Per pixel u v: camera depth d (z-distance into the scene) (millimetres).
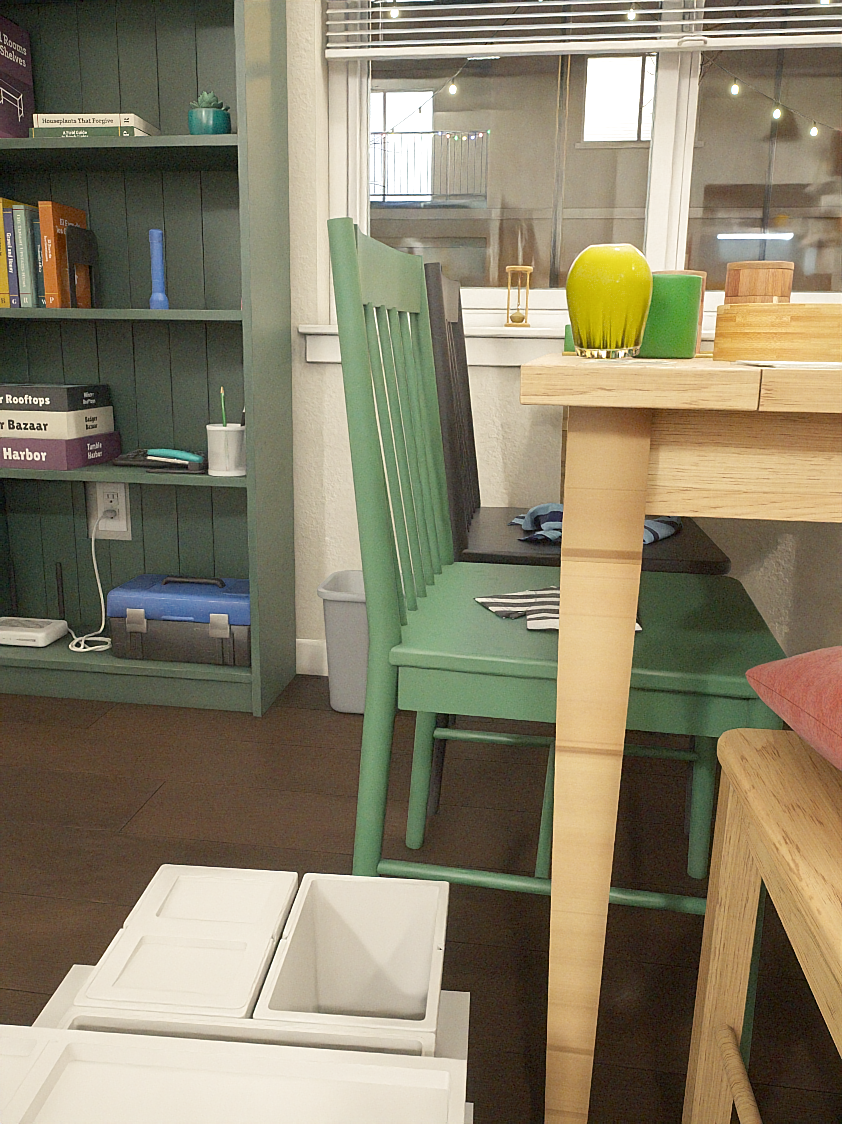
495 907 1270
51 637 2048
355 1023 730
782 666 687
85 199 1970
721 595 1169
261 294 1770
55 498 2133
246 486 1802
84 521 2135
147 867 1352
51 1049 647
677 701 912
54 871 1338
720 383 611
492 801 1565
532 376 628
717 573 1358
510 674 927
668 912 1265
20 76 1853
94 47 1897
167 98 1898
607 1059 1002
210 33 1857
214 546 2100
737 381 609
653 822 1505
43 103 1938
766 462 679
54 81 1925
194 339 2001
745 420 674
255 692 1891
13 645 2044
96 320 1931
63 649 2023
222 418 1860
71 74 1916
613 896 970
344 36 1938
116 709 1928
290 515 2038
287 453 1993
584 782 740
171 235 1959
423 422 1266
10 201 1849
